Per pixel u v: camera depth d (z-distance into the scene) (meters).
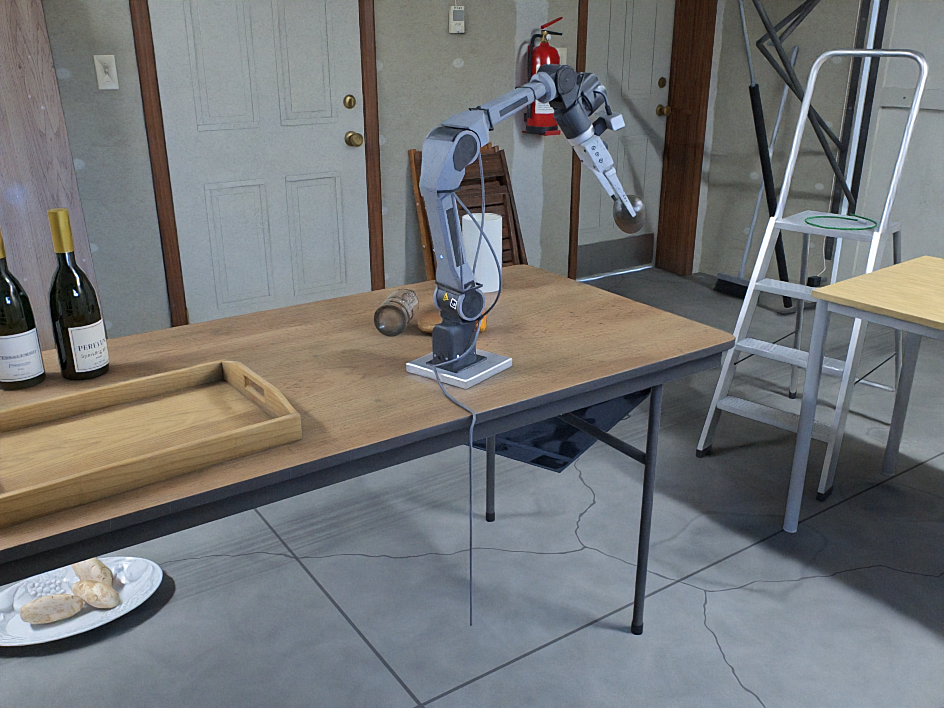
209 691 1.872
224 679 1.907
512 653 1.984
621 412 3.232
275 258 3.568
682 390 3.431
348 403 1.504
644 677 1.909
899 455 2.902
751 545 2.397
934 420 3.161
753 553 2.361
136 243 3.234
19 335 1.535
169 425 1.401
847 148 4.170
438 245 1.542
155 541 2.424
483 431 1.521
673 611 2.126
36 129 2.762
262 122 3.369
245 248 3.480
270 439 1.336
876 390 3.426
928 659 1.961
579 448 2.954
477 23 3.776
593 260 4.902
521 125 4.070
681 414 3.216
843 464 2.843
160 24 3.058
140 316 3.324
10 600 2.111
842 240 4.313
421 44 3.654
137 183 3.173
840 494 2.659
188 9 3.093
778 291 2.724
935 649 1.993
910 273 2.372
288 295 3.651
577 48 4.114
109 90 3.028
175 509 1.199
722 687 1.879
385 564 2.316
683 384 3.489
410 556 2.351
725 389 2.865
